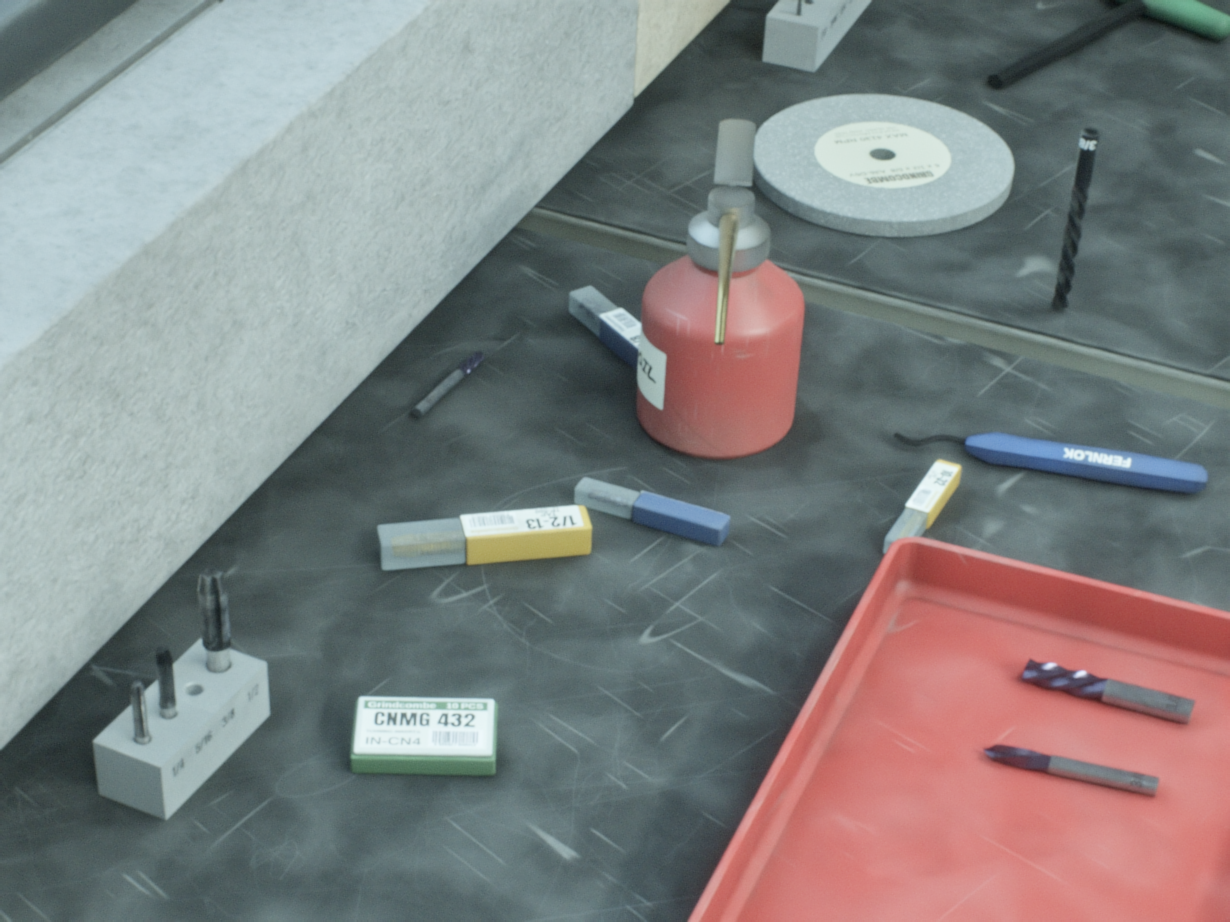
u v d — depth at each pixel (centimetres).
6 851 117.2
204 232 122.2
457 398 145.1
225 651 121.3
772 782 117.6
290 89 128.7
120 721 119.2
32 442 114.0
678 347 137.5
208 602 119.3
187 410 125.9
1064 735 125.0
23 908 114.6
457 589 132.4
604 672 127.9
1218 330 153.0
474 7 141.4
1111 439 144.3
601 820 120.0
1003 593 131.4
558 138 157.8
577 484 139.5
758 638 130.3
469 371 146.8
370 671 127.4
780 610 132.0
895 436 142.8
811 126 167.1
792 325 138.0
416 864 117.5
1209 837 120.0
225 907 115.1
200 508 130.2
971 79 175.3
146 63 130.2
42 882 115.9
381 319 142.8
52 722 123.8
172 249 119.9
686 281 137.4
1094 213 162.6
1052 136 169.8
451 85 141.8
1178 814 121.1
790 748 119.3
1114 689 126.0
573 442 142.4
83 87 127.9
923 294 154.9
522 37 148.4
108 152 123.5
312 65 130.6
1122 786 121.8
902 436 142.7
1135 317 153.7
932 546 131.2
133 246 117.3
